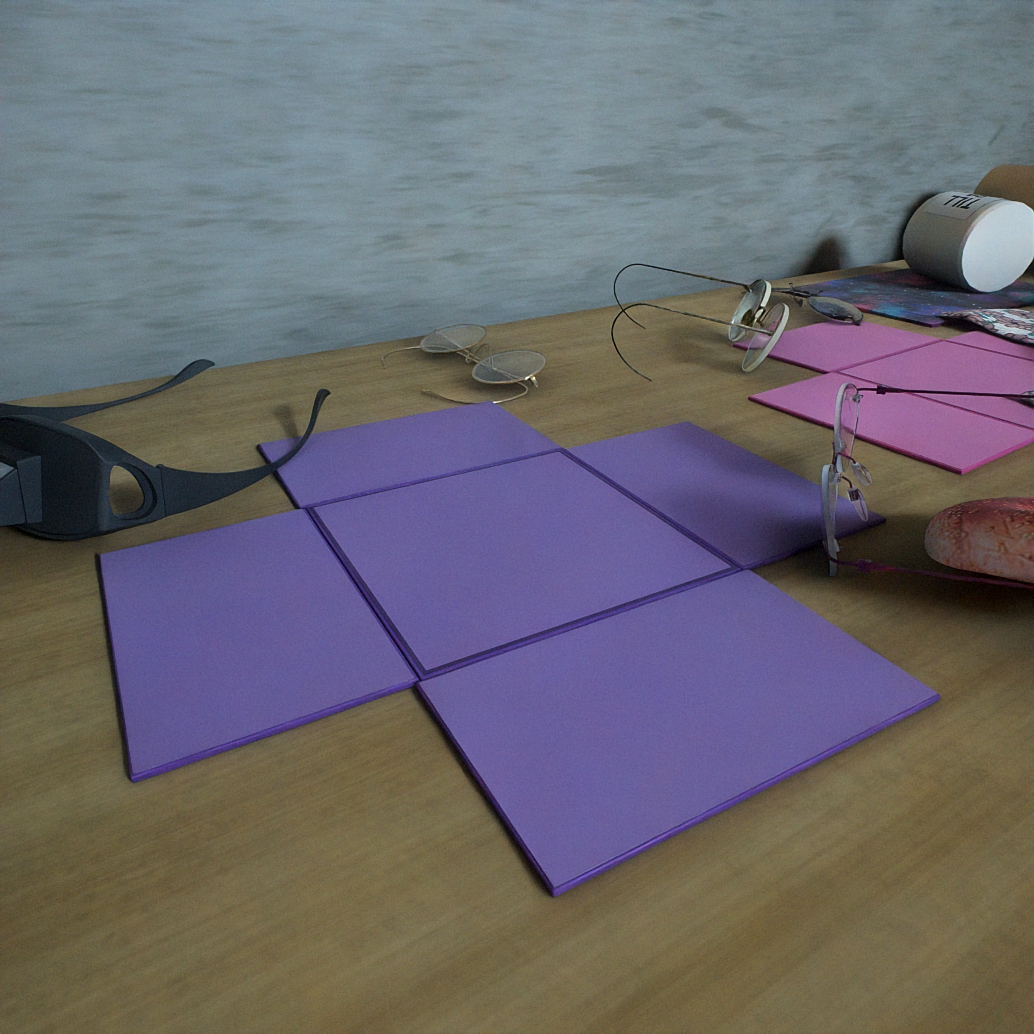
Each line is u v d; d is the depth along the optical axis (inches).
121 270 17.88
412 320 22.23
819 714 8.10
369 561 10.79
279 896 6.37
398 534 11.46
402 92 19.58
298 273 20.02
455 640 9.21
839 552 11.17
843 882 6.47
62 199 16.76
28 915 6.22
